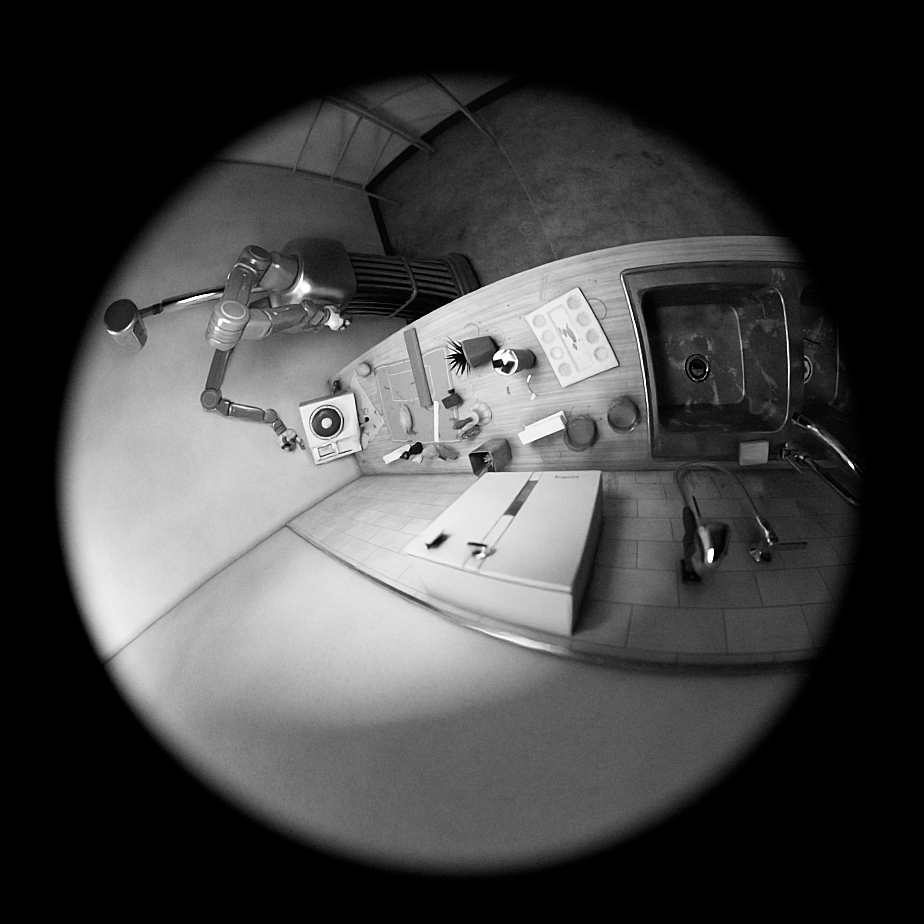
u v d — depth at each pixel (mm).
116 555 318
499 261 1217
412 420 1008
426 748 179
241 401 861
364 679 290
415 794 119
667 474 533
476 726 201
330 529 847
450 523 447
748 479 357
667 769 71
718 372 498
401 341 849
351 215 1136
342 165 789
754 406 403
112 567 289
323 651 350
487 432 839
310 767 136
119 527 351
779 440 293
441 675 284
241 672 282
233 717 179
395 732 203
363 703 248
